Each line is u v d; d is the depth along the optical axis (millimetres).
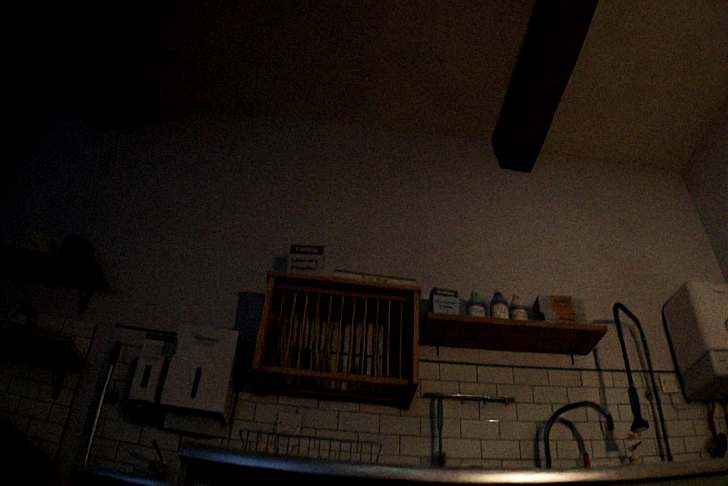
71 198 2383
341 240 2464
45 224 2259
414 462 1850
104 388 1743
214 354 1870
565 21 2239
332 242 2449
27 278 2046
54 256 1930
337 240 2461
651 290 2541
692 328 2151
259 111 2941
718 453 1963
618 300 2471
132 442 1717
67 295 2049
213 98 2865
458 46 2613
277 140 2837
